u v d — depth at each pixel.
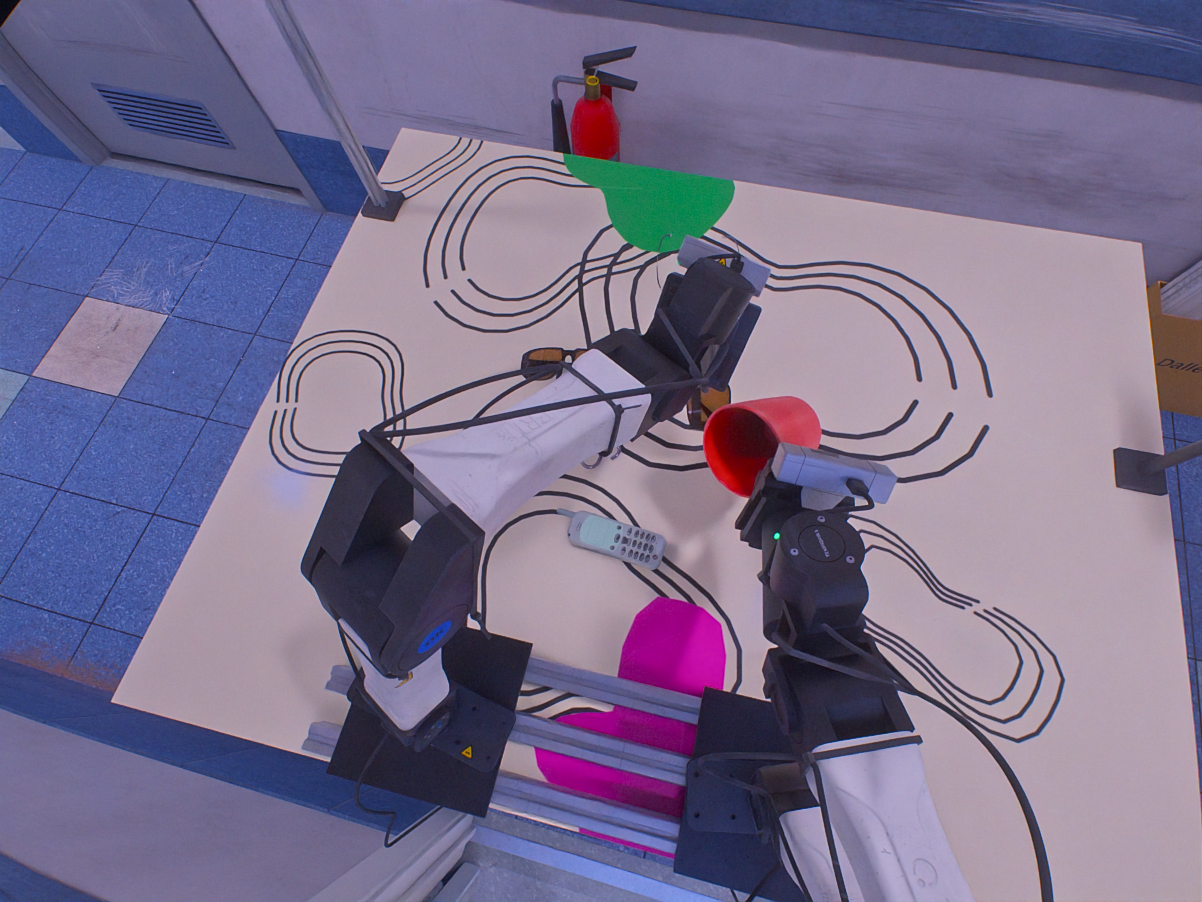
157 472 1.592
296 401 0.845
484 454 0.332
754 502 0.506
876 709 0.365
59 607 1.463
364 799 1.118
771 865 0.597
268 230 1.898
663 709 0.658
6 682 1.236
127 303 1.799
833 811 0.349
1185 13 0.878
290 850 0.847
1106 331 0.863
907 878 0.299
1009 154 1.181
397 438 0.821
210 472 1.589
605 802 0.630
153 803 0.880
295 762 1.229
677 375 0.435
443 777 0.632
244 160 1.884
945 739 0.669
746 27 1.081
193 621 0.733
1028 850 0.629
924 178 1.275
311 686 0.702
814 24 1.030
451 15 1.202
